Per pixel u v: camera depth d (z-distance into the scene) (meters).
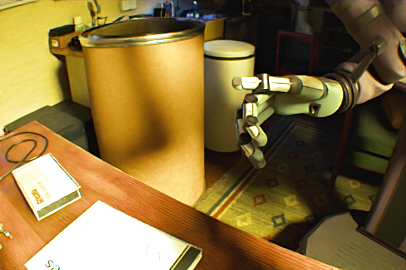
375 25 0.345
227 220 1.452
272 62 3.946
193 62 1.189
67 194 0.331
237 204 1.555
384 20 0.341
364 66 0.354
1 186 0.352
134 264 0.256
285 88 0.326
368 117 1.498
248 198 1.595
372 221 0.969
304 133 2.223
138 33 1.074
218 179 1.751
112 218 0.308
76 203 0.337
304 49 3.614
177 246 0.278
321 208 1.503
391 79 0.372
